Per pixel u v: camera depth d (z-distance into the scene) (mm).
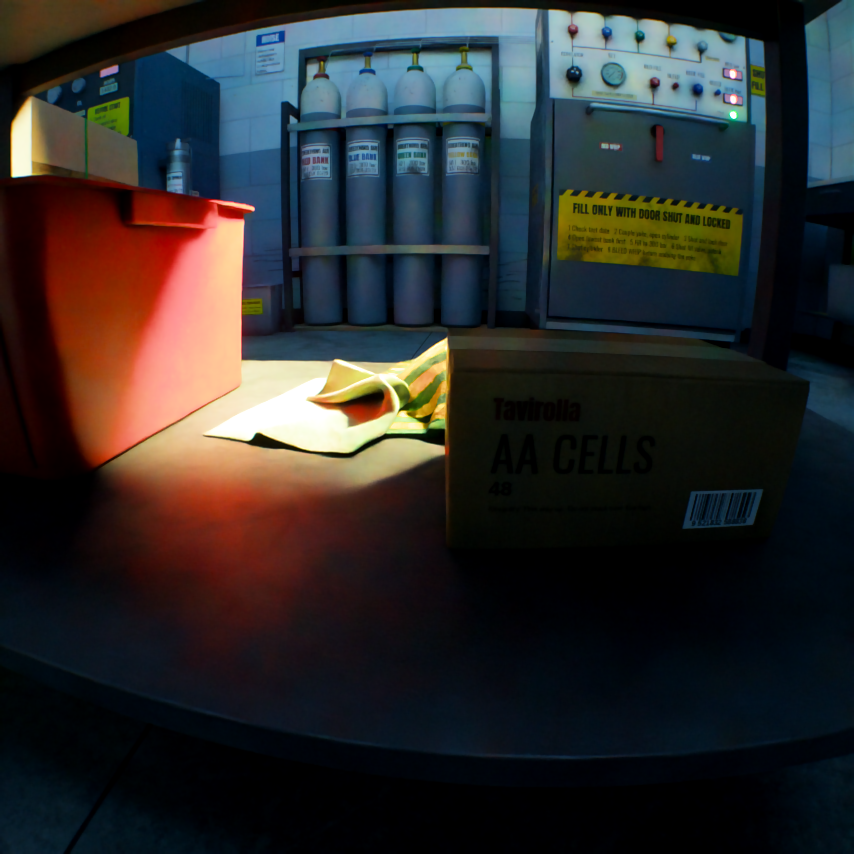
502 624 197
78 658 158
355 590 218
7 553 218
